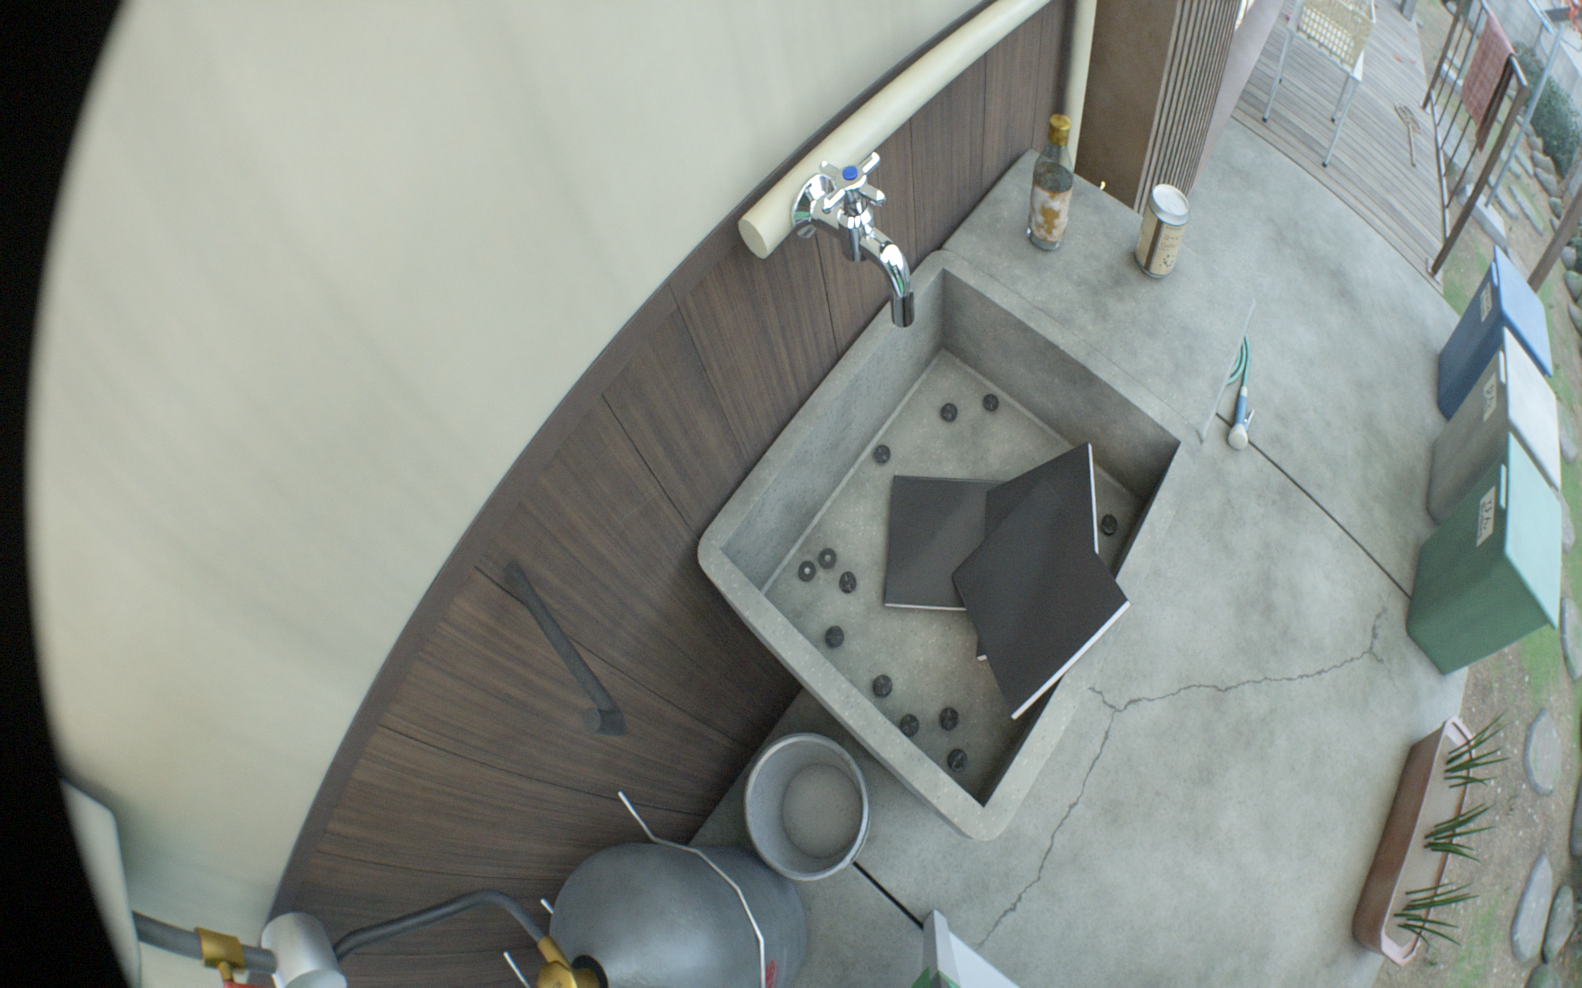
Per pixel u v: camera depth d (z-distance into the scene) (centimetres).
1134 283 85.1
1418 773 102.7
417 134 26.5
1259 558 142.3
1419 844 91.7
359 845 41.5
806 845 127.4
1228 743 125.7
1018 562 76.9
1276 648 132.6
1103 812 124.1
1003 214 92.0
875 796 131.0
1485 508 98.0
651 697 84.3
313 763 34.2
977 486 91.0
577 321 45.8
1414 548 135.6
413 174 27.6
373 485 34.0
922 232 86.5
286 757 30.9
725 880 83.1
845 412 84.4
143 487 14.2
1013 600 74.2
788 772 129.5
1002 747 77.4
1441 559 117.2
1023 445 94.0
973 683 81.1
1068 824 124.2
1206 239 185.9
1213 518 148.1
